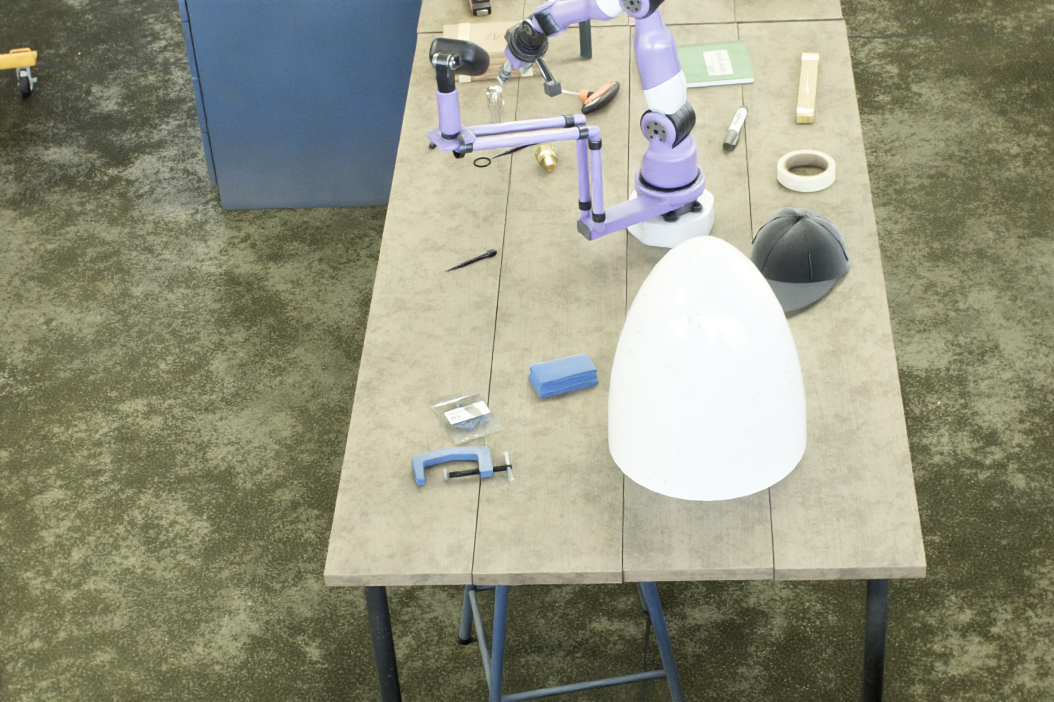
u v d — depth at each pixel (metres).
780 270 3.568
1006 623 4.052
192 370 4.843
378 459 3.298
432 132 3.423
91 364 4.885
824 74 4.137
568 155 3.958
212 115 5.197
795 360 3.168
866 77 5.687
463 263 3.691
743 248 3.686
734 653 4.036
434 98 4.154
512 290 3.629
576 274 3.655
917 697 3.917
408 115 4.109
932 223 5.126
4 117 5.803
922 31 5.865
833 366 3.411
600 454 3.274
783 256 3.564
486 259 3.708
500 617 3.677
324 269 5.129
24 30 6.196
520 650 4.077
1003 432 4.497
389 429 3.354
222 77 5.132
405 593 4.222
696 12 4.364
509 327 3.546
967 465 4.420
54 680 4.088
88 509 4.482
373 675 4.048
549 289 3.625
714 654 4.037
